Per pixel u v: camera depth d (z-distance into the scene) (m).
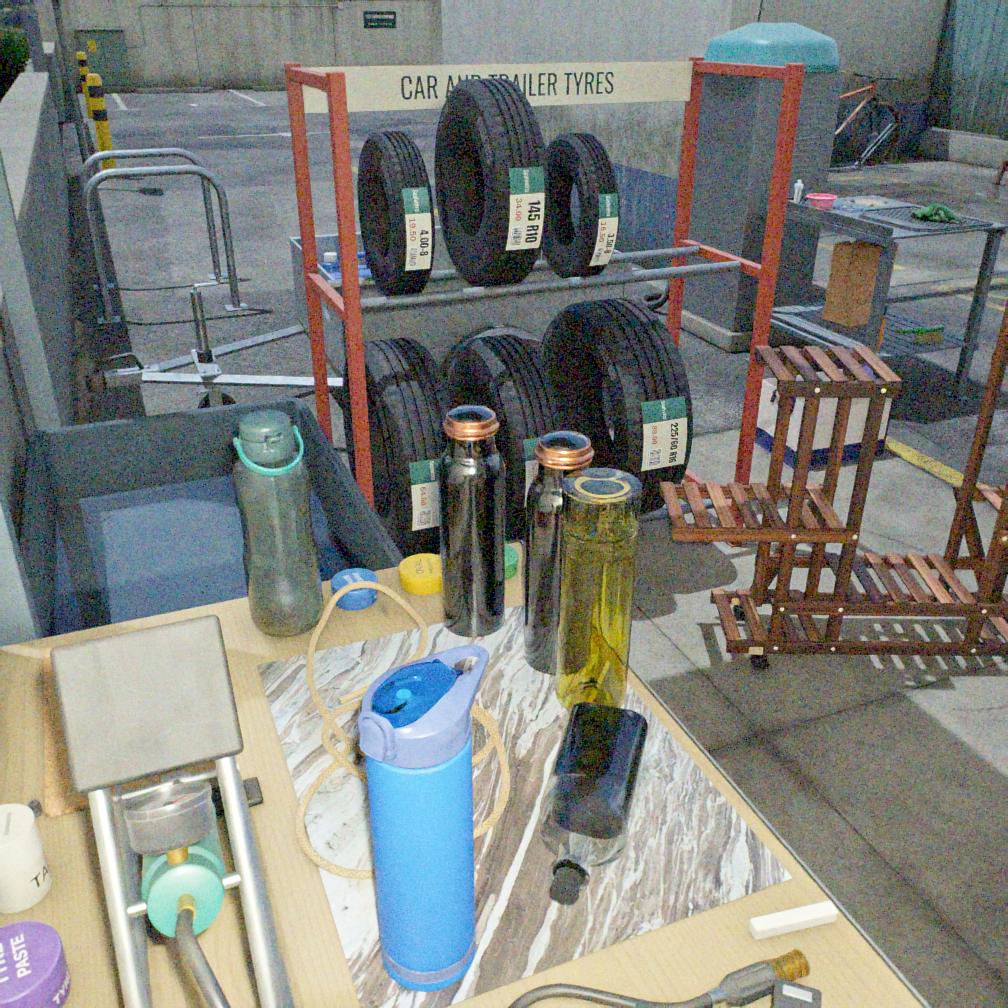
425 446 2.454
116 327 5.233
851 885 1.882
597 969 0.706
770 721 2.319
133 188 9.419
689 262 5.090
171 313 5.481
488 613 1.069
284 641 1.074
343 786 0.871
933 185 9.677
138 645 0.558
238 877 0.569
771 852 0.805
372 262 2.554
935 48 11.209
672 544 3.094
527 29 7.500
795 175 4.587
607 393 4.336
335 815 0.839
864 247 4.450
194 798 0.545
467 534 1.018
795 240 4.748
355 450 2.446
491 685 1.002
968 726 2.304
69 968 0.706
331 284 2.570
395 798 0.603
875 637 2.633
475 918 0.744
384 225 2.636
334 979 0.698
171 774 0.879
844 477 3.547
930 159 11.443
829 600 2.681
